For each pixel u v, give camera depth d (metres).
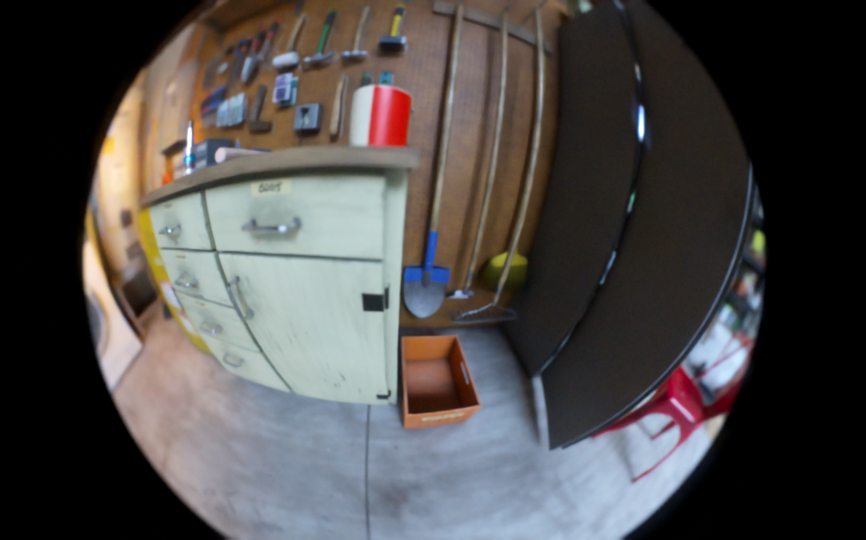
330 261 0.282
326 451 0.401
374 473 0.367
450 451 0.476
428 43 0.434
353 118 0.223
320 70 0.435
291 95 0.446
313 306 0.318
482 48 0.448
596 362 0.409
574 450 0.373
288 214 0.236
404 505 0.264
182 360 0.371
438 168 0.632
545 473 0.322
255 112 0.432
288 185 0.217
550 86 0.527
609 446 0.305
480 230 0.711
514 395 0.705
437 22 0.373
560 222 0.699
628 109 0.247
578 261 0.598
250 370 0.428
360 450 0.442
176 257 0.210
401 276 0.911
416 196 0.743
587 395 0.378
